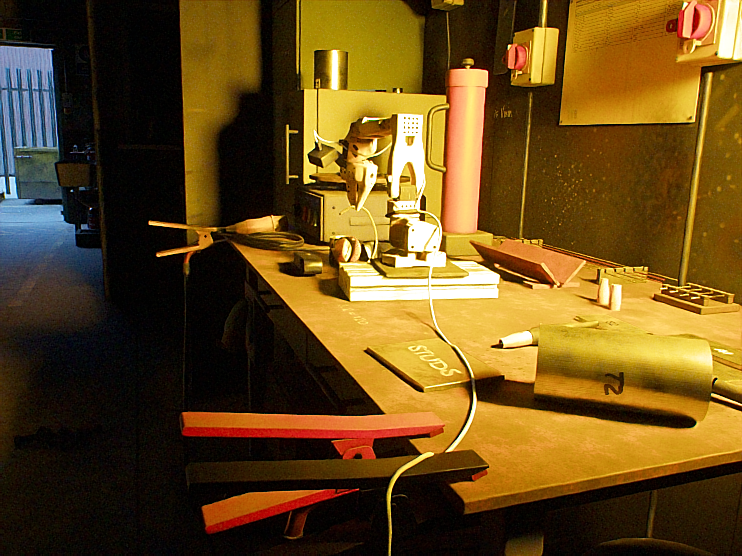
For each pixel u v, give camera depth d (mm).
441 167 1432
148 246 4305
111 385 2842
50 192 9819
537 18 1673
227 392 2772
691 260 1239
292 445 1467
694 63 1167
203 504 1943
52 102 10599
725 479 1190
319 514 1490
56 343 3388
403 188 1099
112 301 4269
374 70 2272
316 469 445
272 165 2639
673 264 1281
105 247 4213
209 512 509
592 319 919
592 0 1466
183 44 2430
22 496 1959
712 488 1218
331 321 893
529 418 594
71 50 7477
